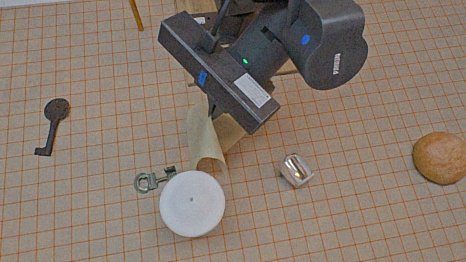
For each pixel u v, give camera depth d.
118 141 0.540
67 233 0.487
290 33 0.278
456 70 0.623
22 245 0.478
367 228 0.512
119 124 0.550
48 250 0.478
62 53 0.591
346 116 0.577
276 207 0.516
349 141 0.561
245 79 0.273
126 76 0.581
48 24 0.610
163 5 0.639
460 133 0.577
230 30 0.573
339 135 0.564
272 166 0.539
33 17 0.614
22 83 0.566
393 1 0.673
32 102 0.555
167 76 0.586
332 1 0.251
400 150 0.560
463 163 0.503
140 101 0.566
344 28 0.240
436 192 0.538
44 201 0.501
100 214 0.499
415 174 0.547
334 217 0.515
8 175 0.511
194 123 0.507
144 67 0.590
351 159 0.550
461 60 0.631
